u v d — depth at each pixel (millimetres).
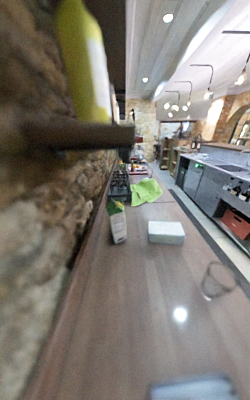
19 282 229
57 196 350
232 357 257
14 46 220
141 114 4364
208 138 4807
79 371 246
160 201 839
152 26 1479
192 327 297
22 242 234
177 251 487
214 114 4413
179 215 695
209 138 4749
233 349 266
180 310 326
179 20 1407
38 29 314
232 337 282
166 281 390
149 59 2188
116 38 412
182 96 4551
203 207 1936
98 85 234
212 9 1191
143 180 1051
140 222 648
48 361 214
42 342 241
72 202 456
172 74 2221
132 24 1447
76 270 347
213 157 2269
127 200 835
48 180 321
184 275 405
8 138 201
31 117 277
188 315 317
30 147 269
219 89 3836
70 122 428
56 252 297
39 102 320
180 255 471
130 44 1773
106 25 361
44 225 307
